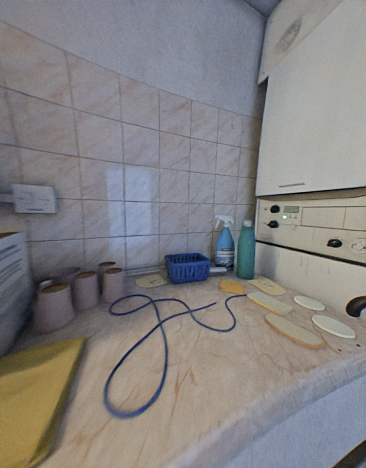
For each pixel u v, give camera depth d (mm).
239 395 293
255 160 961
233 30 820
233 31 821
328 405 403
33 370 323
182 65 744
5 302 361
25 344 396
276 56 818
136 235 736
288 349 384
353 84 574
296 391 318
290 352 378
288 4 791
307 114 669
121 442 244
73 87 603
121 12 645
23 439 245
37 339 406
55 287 469
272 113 800
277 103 779
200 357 351
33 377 311
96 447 242
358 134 558
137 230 735
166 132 742
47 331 423
